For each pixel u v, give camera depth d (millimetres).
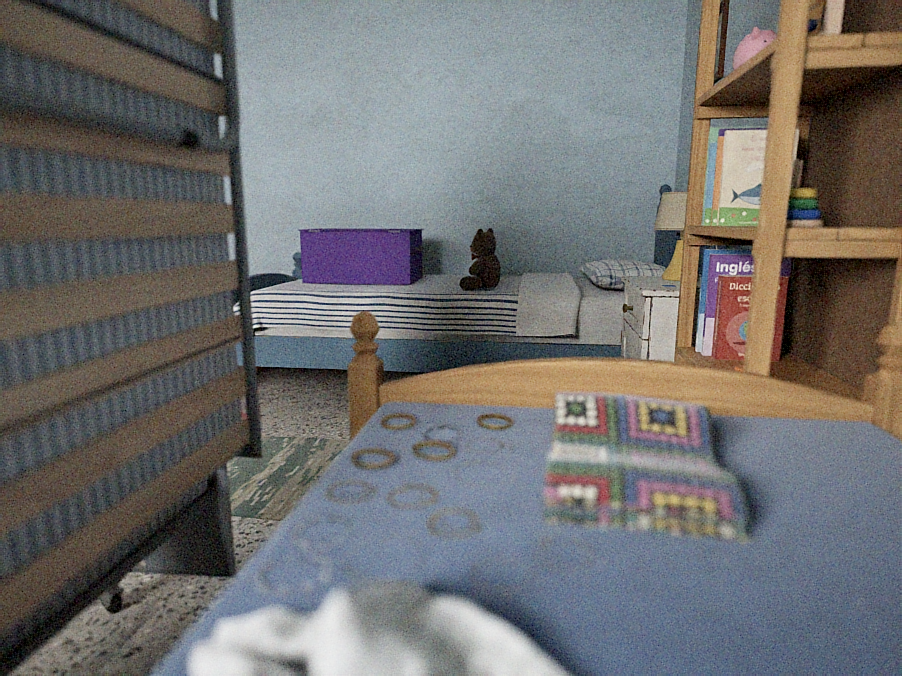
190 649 476
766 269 1067
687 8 2899
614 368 1104
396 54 3131
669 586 557
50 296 619
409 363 2373
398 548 621
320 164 3304
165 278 810
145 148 761
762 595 543
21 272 594
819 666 457
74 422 668
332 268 2677
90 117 620
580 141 3090
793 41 989
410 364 2374
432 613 464
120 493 746
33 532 617
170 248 834
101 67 681
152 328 799
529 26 3014
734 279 1455
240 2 3189
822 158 1431
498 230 3240
